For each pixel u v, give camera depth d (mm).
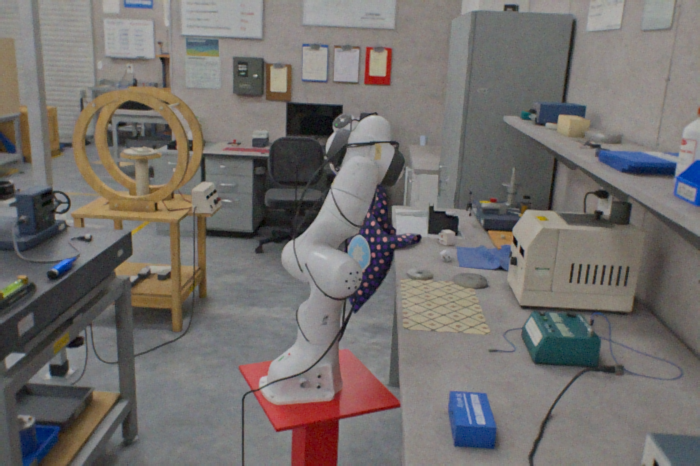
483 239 2617
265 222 6191
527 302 1903
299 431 1774
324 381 1695
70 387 2595
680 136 1858
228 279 4651
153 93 3826
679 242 1827
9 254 2186
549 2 3445
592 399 1421
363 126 1801
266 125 6012
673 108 1912
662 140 1974
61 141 9922
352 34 5752
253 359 3486
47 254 2203
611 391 1460
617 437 1282
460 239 2603
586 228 1848
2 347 1676
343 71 5825
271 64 5834
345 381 1786
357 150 1714
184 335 3733
